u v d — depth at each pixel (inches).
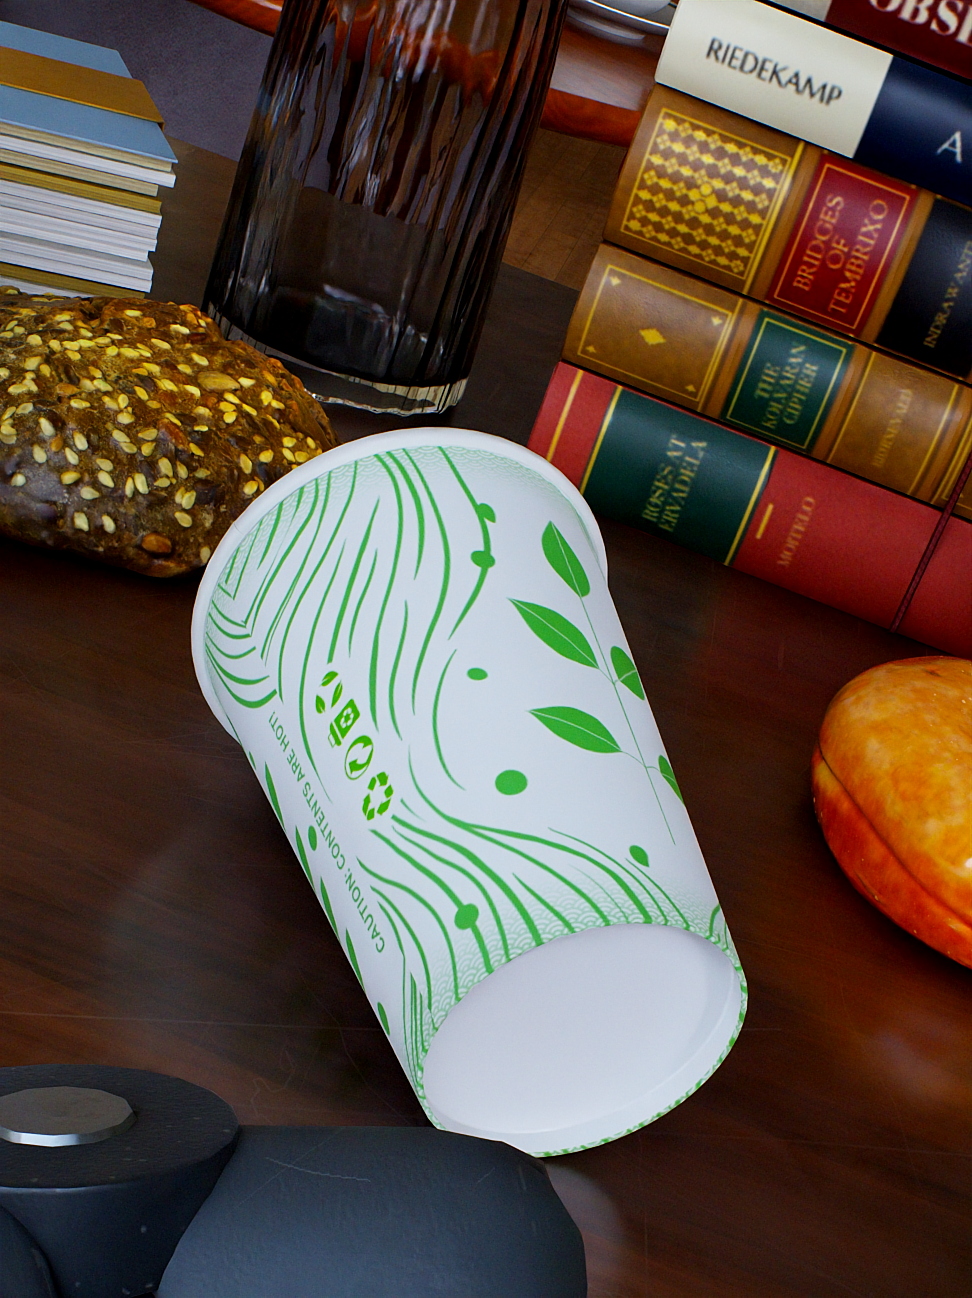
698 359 21.22
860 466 21.59
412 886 12.03
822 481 21.73
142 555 17.36
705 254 20.80
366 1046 13.28
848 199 20.27
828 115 19.80
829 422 21.27
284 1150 4.42
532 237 151.50
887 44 19.61
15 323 17.69
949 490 21.48
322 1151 4.43
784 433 21.54
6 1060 12.03
